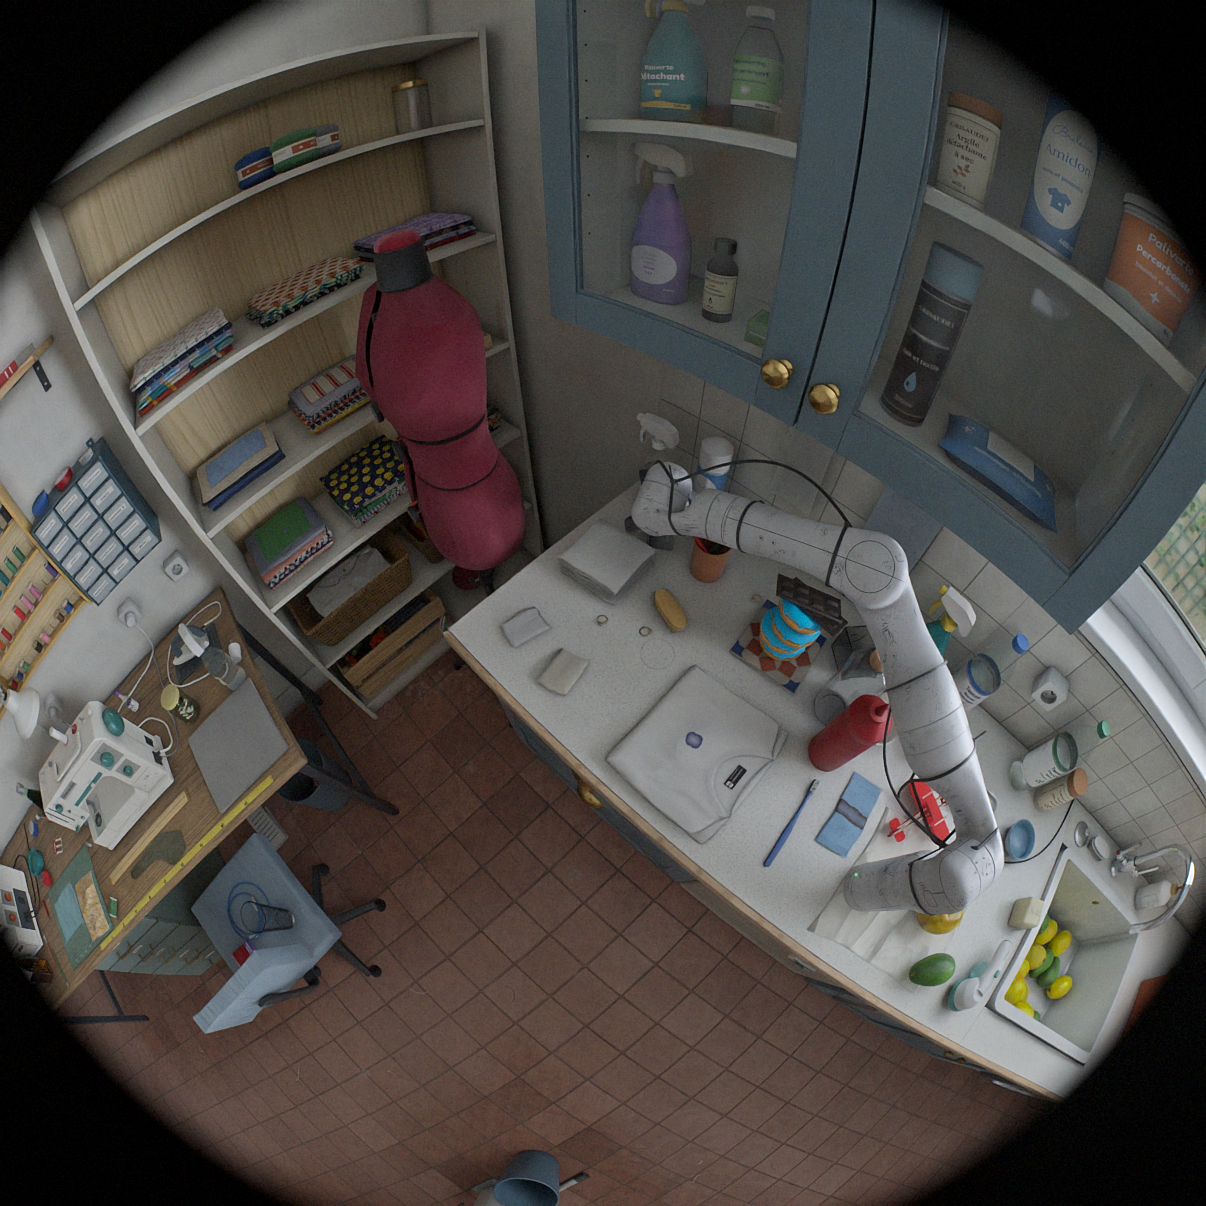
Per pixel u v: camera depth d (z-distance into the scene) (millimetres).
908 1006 520
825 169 275
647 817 771
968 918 597
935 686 470
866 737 647
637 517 695
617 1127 913
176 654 1023
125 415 551
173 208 480
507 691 907
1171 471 176
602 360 1103
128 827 761
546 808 1615
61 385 505
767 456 936
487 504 990
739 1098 958
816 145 261
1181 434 151
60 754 588
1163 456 179
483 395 828
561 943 1346
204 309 731
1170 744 404
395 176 853
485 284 1105
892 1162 576
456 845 1530
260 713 990
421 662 1810
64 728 843
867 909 608
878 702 653
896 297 326
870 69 163
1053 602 359
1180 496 175
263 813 1478
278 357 982
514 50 524
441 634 1828
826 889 680
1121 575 270
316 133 517
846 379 422
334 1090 894
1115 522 257
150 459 648
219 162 483
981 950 549
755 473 990
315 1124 752
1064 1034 371
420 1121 874
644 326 568
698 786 789
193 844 795
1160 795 435
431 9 450
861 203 279
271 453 932
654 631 969
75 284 333
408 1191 611
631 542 1021
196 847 792
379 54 429
